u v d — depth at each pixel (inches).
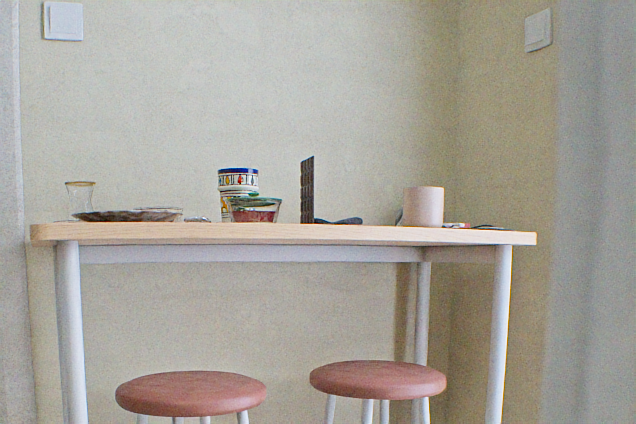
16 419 54.98
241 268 59.50
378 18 58.87
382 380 50.21
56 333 55.21
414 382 50.19
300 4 56.21
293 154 58.92
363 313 64.55
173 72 53.93
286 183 59.27
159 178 55.43
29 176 51.90
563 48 7.14
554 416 7.93
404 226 48.92
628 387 5.13
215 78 55.19
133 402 45.55
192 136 55.61
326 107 59.03
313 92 58.33
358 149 60.91
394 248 60.80
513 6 53.83
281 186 59.17
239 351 61.05
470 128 61.85
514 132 55.99
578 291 7.37
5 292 52.63
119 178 54.33
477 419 64.98
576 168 7.20
